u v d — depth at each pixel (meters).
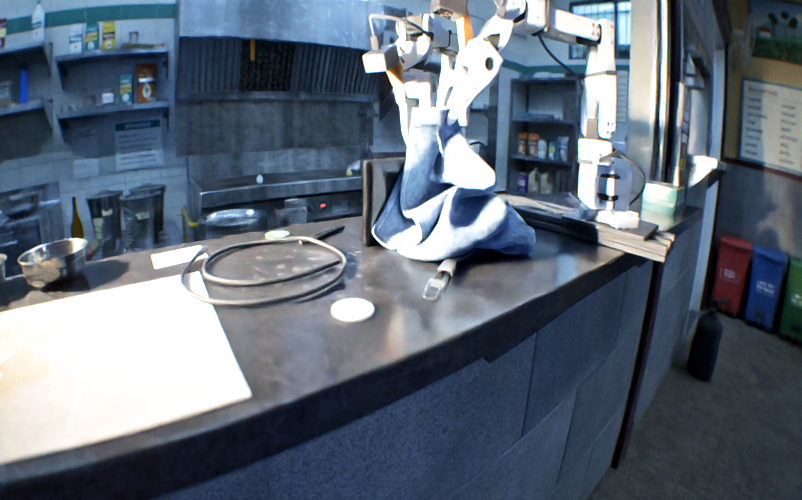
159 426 0.184
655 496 1.328
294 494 0.474
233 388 0.221
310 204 2.691
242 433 0.199
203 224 1.010
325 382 0.234
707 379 2.036
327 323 0.307
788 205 2.413
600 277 0.461
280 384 0.230
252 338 0.279
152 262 0.430
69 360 0.223
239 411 0.204
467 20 0.484
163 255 0.455
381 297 0.357
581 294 0.429
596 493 1.414
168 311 0.309
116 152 2.438
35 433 0.154
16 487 0.123
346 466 0.519
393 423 0.559
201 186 2.510
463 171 0.491
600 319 1.018
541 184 4.845
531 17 0.457
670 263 1.591
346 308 0.327
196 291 0.353
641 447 1.613
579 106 4.298
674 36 1.120
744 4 2.485
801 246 2.312
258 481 0.437
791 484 1.081
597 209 0.550
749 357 2.186
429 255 0.439
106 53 2.081
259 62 2.771
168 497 0.368
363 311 0.322
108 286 0.354
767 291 2.460
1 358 0.205
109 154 2.420
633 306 1.237
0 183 1.904
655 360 1.756
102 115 2.333
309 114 3.345
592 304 0.953
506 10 0.445
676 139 1.169
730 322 2.763
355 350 0.271
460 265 0.445
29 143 2.010
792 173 2.334
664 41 1.085
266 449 0.210
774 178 2.526
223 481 0.408
